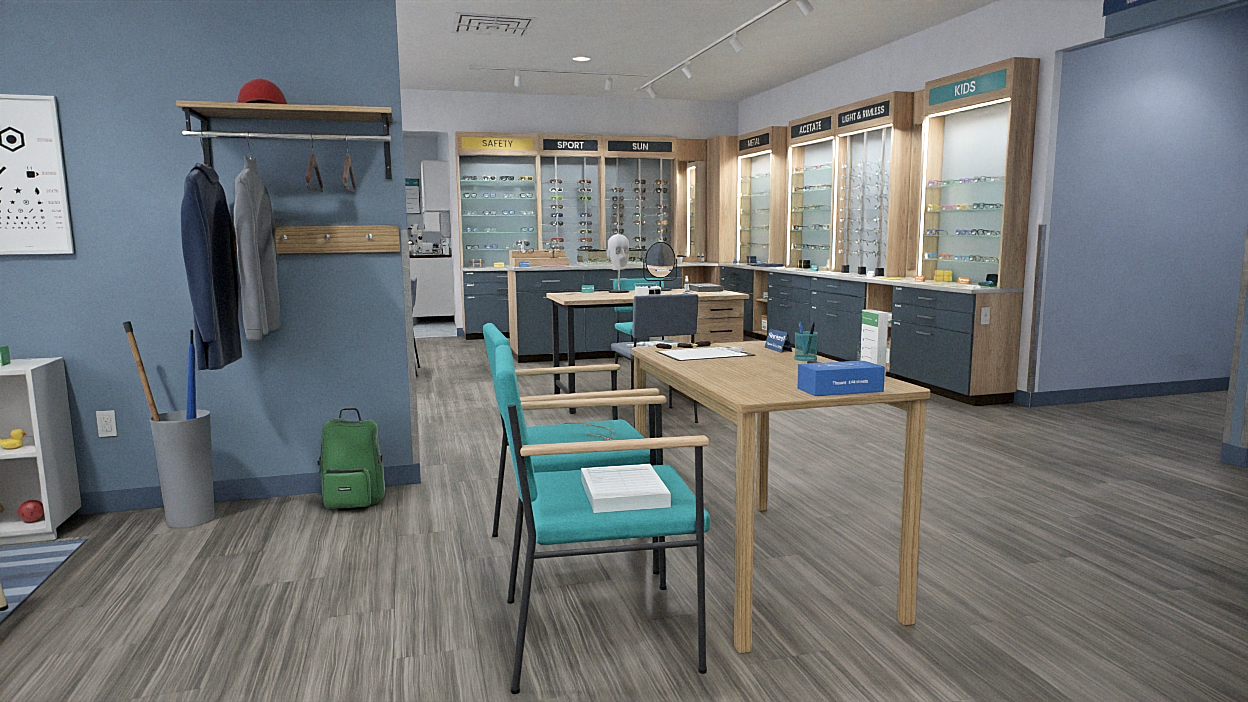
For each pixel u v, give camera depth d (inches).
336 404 142.74
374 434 135.36
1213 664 85.48
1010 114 197.72
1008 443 172.73
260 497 141.35
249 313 118.47
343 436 133.83
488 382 246.88
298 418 141.29
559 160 354.29
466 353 305.23
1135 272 210.25
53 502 123.32
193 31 127.91
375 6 134.78
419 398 224.27
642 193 367.18
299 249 136.44
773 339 121.02
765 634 92.60
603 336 286.96
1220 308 220.55
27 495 130.60
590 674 84.61
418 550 117.78
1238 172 214.99
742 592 87.32
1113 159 202.75
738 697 80.23
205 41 128.59
